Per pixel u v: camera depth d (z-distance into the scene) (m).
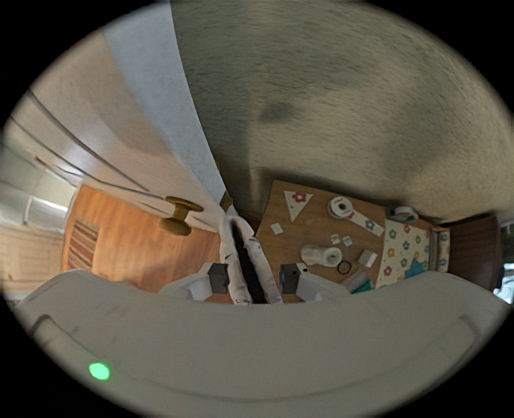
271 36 0.065
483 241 0.168
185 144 0.077
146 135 0.056
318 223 0.395
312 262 0.325
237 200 0.832
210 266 0.083
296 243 0.376
